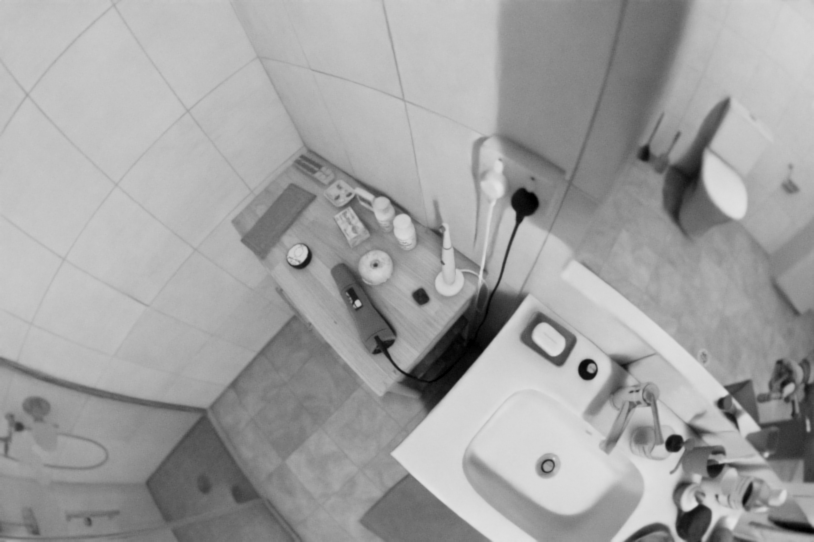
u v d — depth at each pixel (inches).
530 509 21.35
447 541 41.00
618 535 14.69
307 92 27.78
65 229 20.53
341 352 28.40
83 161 19.30
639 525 14.45
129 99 20.22
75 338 26.28
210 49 23.82
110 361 33.04
